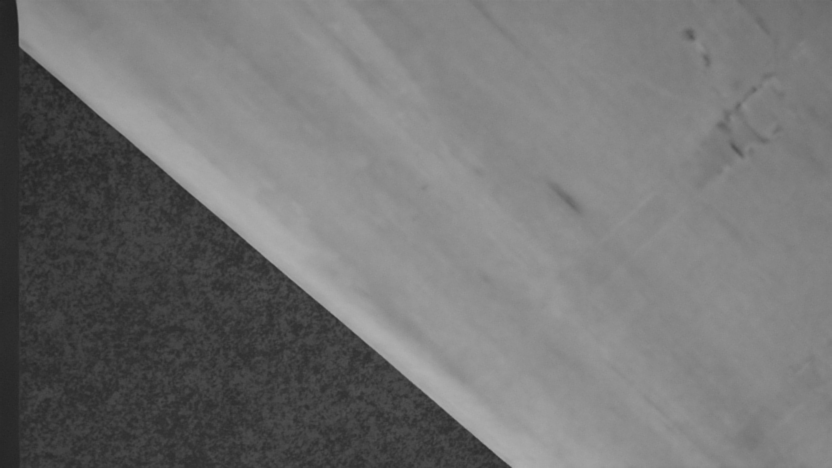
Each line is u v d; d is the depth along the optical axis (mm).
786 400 264
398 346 245
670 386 257
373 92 228
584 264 246
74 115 314
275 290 339
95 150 318
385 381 353
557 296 247
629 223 245
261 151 227
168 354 338
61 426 337
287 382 347
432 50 227
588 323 250
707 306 253
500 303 245
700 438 263
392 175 233
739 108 242
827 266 256
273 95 224
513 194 239
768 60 240
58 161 317
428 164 234
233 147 226
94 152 318
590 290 248
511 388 251
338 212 233
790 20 238
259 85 223
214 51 220
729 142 244
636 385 256
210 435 347
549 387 252
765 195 248
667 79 237
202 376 341
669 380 257
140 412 341
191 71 220
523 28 229
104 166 320
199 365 340
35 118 313
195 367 340
